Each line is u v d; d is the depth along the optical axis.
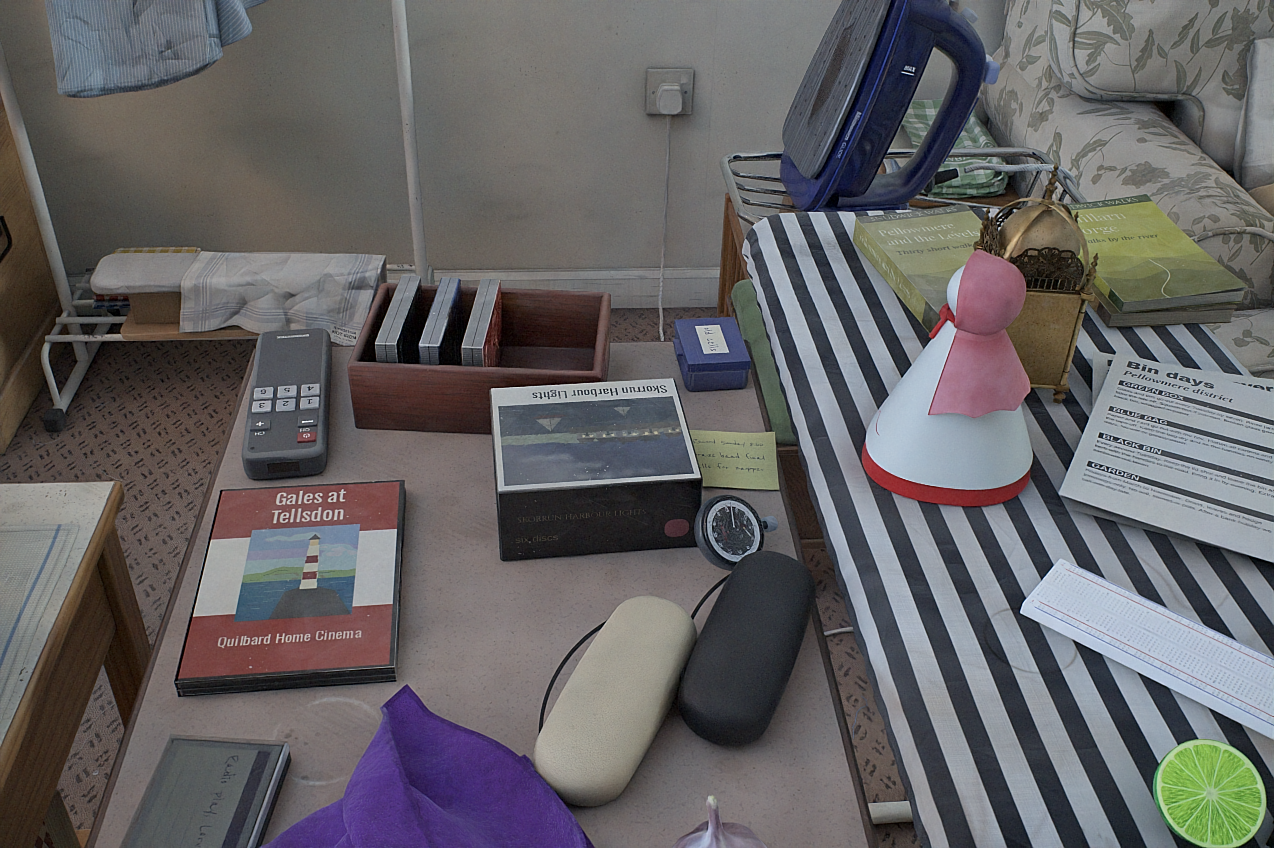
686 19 2.254
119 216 2.410
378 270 2.141
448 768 0.729
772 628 0.789
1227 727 0.707
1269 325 1.636
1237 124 1.945
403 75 2.047
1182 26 1.860
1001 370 0.827
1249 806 0.629
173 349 2.420
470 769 0.728
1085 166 1.889
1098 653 0.751
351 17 2.215
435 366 0.978
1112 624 0.758
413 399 0.994
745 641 0.777
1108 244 1.125
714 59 2.301
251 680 0.780
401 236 2.472
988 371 0.823
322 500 0.918
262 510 0.907
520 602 0.856
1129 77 1.917
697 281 2.556
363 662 0.790
